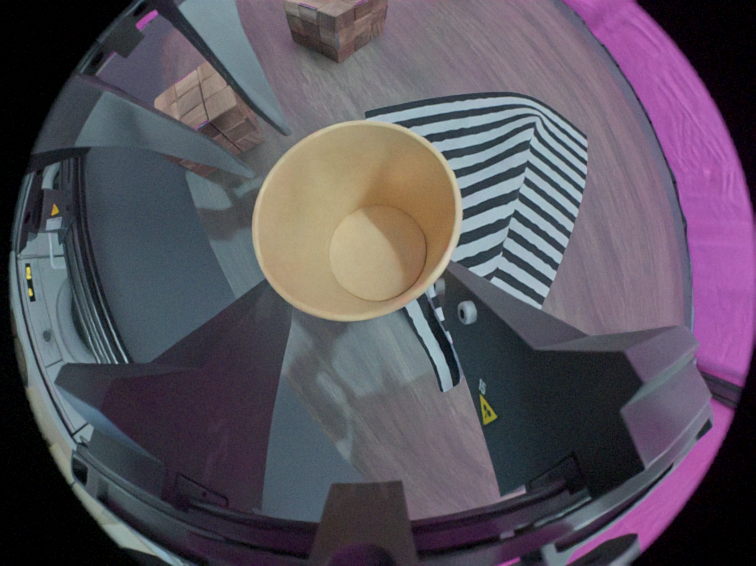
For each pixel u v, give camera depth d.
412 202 0.113
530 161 0.248
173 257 0.225
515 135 0.222
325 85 0.223
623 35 0.180
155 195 0.215
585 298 0.270
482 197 0.230
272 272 0.075
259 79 0.052
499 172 0.227
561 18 0.233
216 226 0.227
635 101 0.261
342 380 0.251
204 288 0.231
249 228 0.230
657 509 0.144
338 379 0.250
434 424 0.265
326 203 0.112
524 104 0.237
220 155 0.058
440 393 0.262
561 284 0.265
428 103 0.233
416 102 0.232
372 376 0.253
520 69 0.238
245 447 0.054
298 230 0.101
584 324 0.274
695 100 0.118
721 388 0.178
